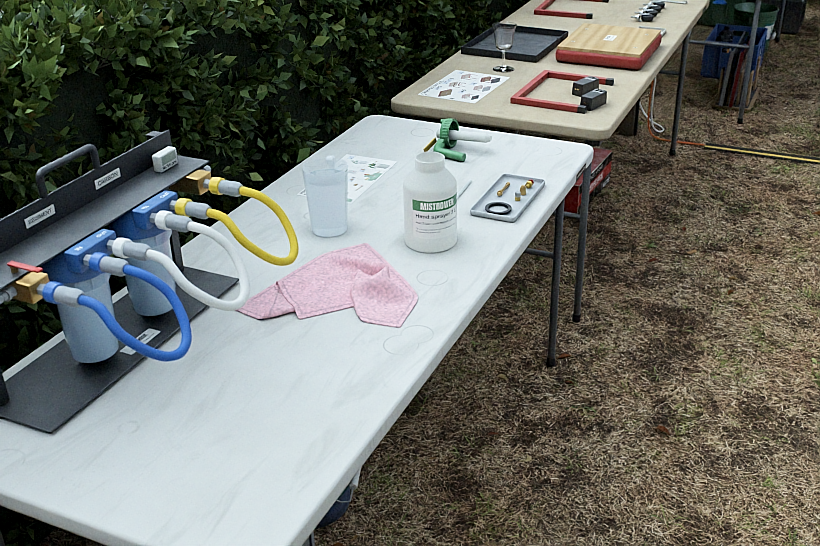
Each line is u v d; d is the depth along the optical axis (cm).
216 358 184.8
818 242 378.4
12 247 165.6
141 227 179.6
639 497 254.4
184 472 156.1
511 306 341.2
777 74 564.4
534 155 270.5
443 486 260.1
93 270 164.1
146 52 230.0
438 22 380.1
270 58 291.2
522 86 324.0
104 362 182.5
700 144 469.1
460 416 286.9
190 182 192.0
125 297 203.8
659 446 272.7
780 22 615.4
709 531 243.5
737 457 267.9
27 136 209.5
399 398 172.4
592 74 333.7
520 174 259.0
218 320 196.9
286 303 201.0
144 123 229.1
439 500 255.0
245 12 247.7
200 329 194.0
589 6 417.1
